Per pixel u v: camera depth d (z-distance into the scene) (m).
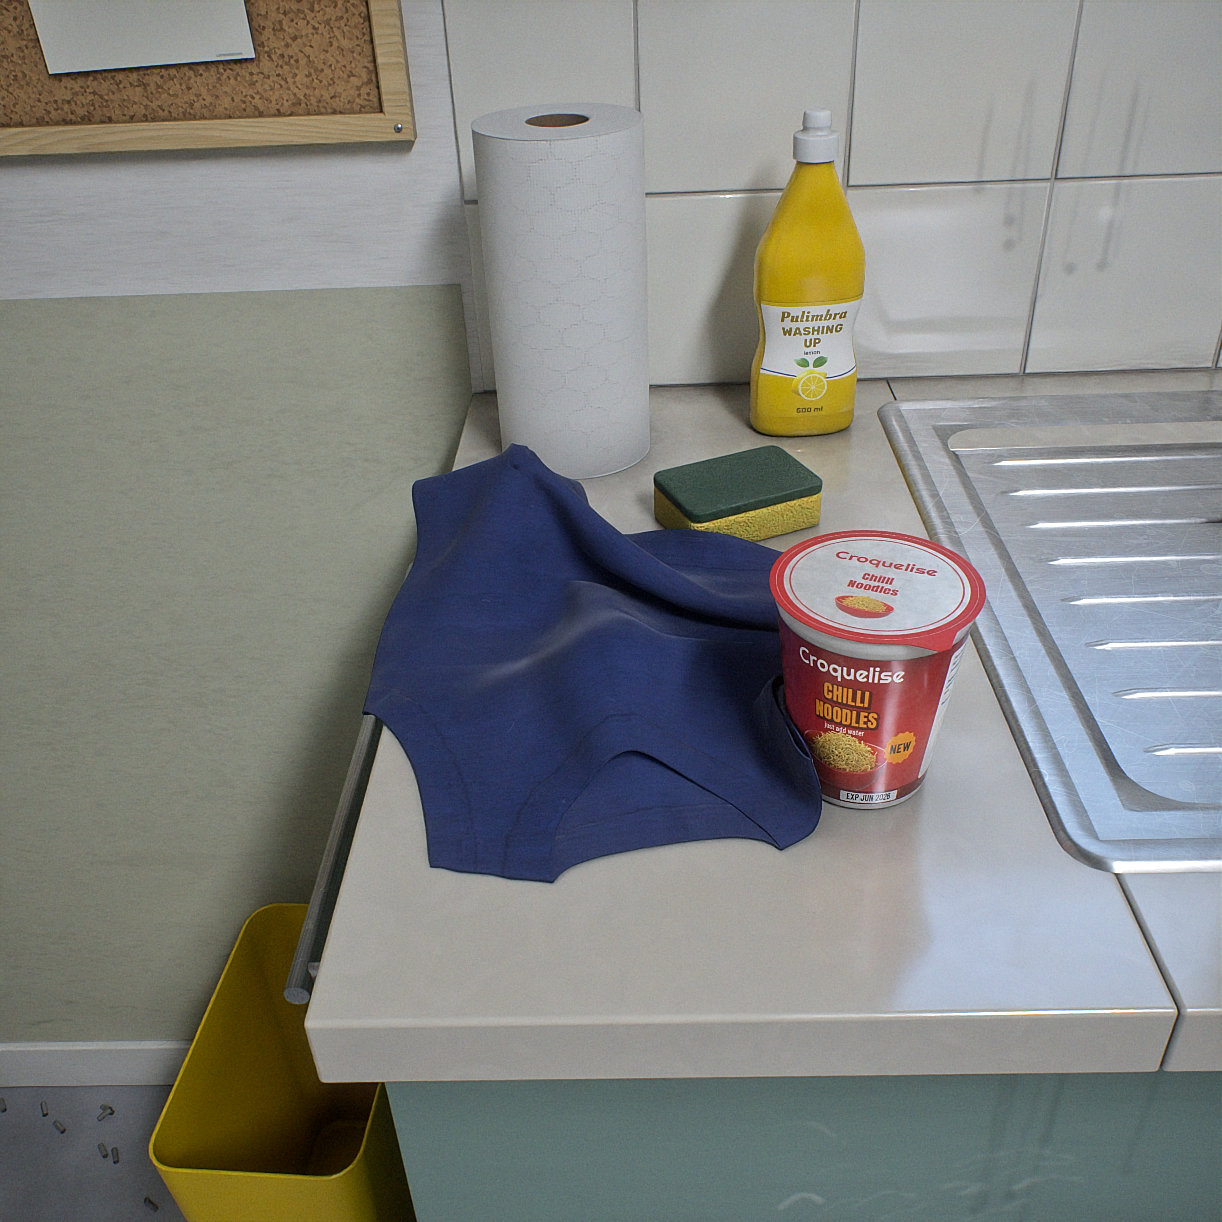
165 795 1.238
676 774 0.572
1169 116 0.857
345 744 1.197
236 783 1.228
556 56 0.840
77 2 0.818
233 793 1.235
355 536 1.064
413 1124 0.568
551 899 0.516
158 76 0.847
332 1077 0.485
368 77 0.846
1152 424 0.883
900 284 0.927
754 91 0.851
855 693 0.508
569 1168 0.587
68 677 1.155
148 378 0.983
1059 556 0.736
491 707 0.616
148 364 0.976
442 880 0.528
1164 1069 0.476
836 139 0.784
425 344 0.964
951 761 0.581
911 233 0.905
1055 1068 0.476
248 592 1.098
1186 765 0.578
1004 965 0.478
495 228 0.767
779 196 0.891
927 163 0.877
